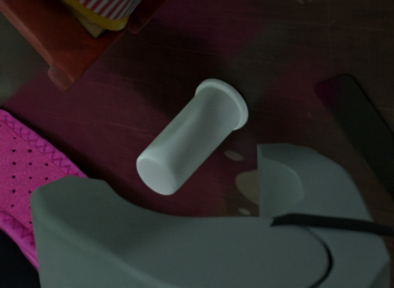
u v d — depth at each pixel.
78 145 0.529
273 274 0.198
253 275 0.199
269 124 0.396
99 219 0.234
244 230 0.220
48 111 0.529
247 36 0.371
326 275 0.199
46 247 0.250
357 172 0.376
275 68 0.372
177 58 0.413
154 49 0.421
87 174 0.543
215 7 0.374
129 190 0.520
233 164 0.433
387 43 0.323
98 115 0.492
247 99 0.396
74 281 0.232
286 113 0.384
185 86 0.422
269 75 0.377
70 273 0.234
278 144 0.299
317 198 0.235
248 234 0.218
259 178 0.299
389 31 0.319
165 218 0.231
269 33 0.362
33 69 0.511
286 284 0.194
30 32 0.316
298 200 0.252
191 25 0.392
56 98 0.513
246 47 0.376
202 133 0.381
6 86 0.546
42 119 0.540
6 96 0.554
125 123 0.478
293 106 0.378
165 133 0.380
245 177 0.432
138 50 0.430
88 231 0.228
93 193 0.258
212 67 0.399
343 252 0.205
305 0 0.338
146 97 0.450
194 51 0.401
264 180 0.280
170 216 0.232
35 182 0.523
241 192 0.443
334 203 0.231
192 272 0.202
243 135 0.414
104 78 0.465
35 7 0.321
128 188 0.519
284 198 0.267
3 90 0.552
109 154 0.510
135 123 0.471
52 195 0.267
